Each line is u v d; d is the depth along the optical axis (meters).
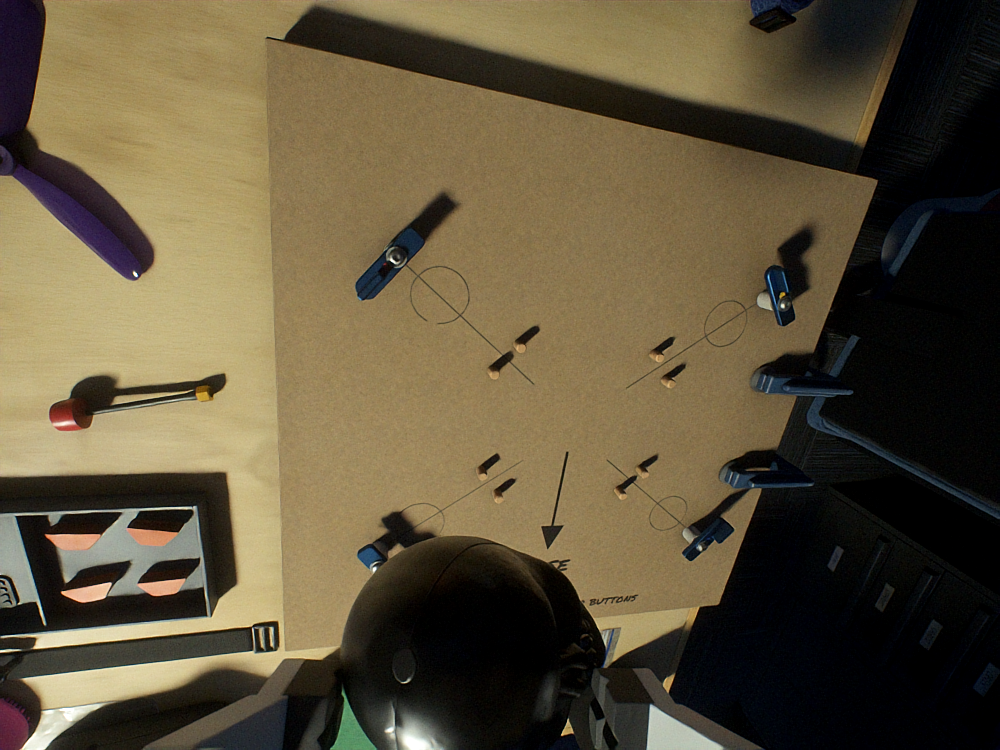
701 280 0.287
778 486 0.344
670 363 0.304
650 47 0.249
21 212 0.208
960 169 1.369
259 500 0.286
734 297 0.298
